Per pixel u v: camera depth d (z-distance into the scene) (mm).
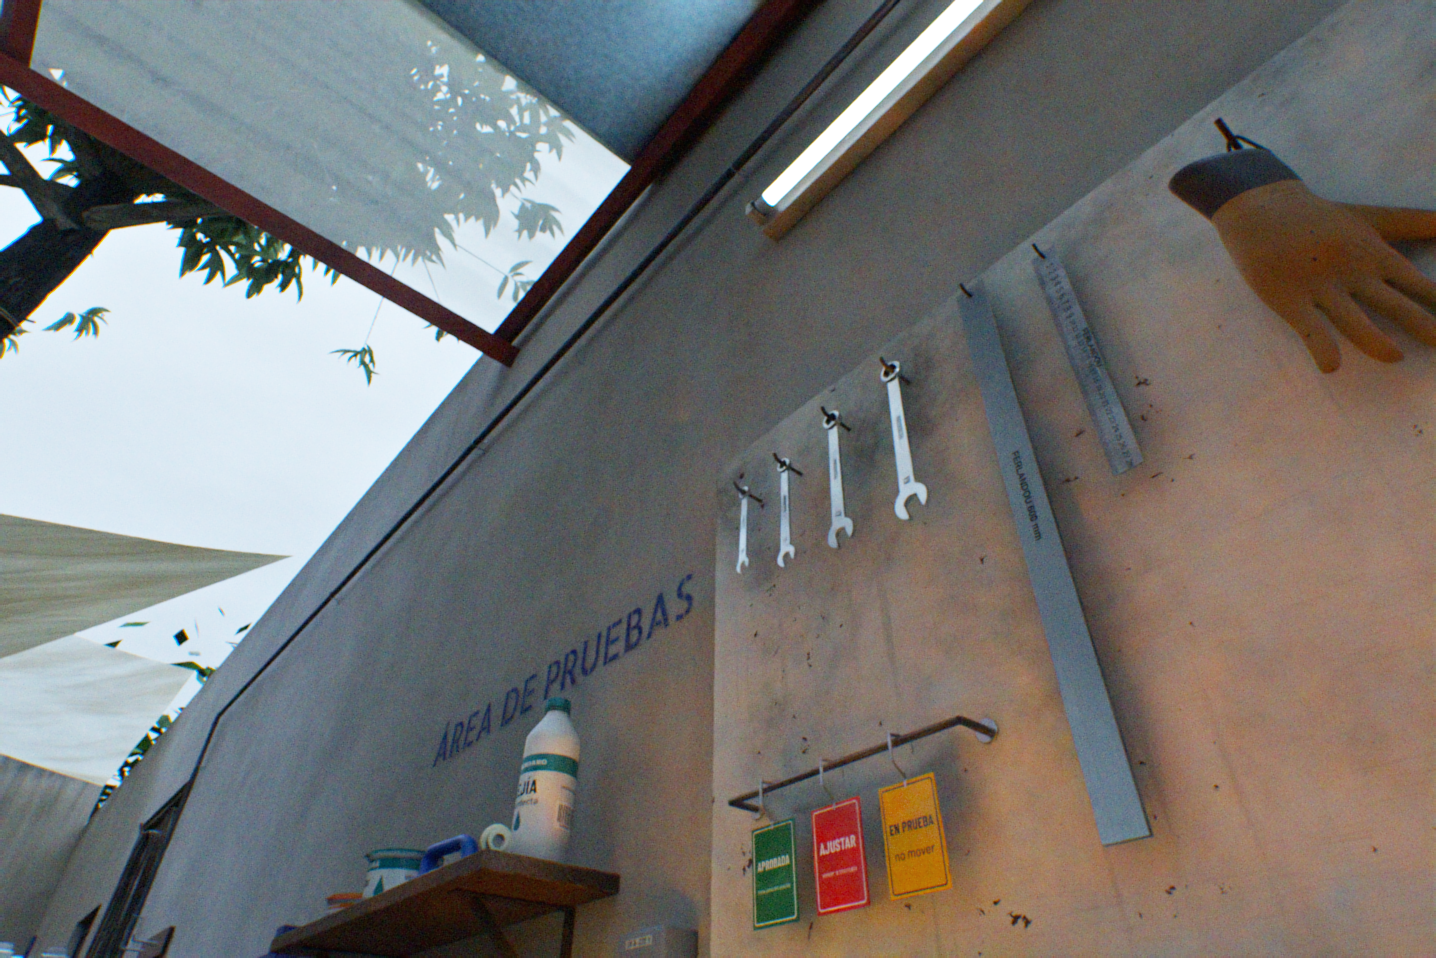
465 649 1881
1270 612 580
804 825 830
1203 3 925
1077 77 1043
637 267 1959
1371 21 716
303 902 2012
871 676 845
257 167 3885
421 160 4128
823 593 957
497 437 2422
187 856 3372
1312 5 808
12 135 4143
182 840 3609
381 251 5073
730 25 1976
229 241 4291
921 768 751
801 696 913
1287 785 529
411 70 4849
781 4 1873
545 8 1951
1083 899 595
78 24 4003
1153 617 643
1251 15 864
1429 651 502
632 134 2194
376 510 3362
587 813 1202
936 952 665
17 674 6061
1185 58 911
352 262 2390
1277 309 600
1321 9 798
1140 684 629
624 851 1094
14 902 7282
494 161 3896
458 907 1130
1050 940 601
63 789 7871
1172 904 551
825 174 1409
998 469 830
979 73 1225
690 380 1555
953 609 799
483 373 2911
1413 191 626
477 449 2539
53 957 4080
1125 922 568
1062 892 609
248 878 2498
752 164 1773
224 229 4876
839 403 1094
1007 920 631
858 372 1090
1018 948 616
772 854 793
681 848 1008
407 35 3797
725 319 1549
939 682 776
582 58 2046
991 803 683
